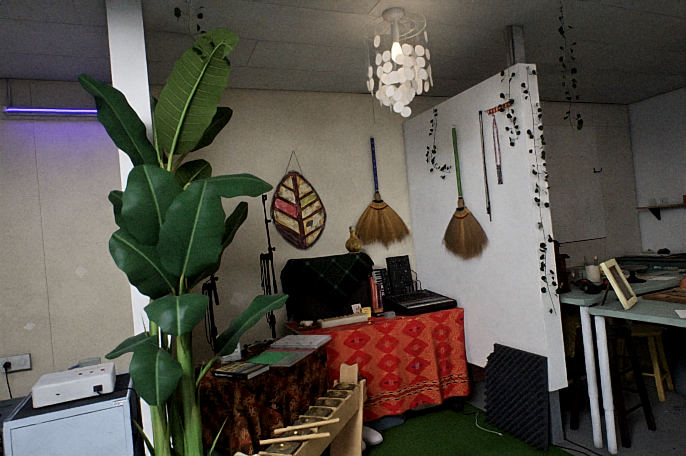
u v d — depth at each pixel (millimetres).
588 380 2600
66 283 2867
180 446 1808
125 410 1932
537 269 2650
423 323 3176
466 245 3177
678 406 3020
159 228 1644
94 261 2935
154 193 1629
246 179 1835
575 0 2469
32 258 2802
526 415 2730
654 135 4858
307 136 3561
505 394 2885
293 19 2384
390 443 2874
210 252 1649
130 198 1586
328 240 3588
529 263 2701
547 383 2621
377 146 3805
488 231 3010
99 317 2931
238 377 2129
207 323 3194
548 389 2645
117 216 1819
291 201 3463
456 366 3264
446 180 3391
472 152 3093
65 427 1847
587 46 3179
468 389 3255
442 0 2330
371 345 3002
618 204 4961
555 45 3103
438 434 2935
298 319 3266
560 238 4580
